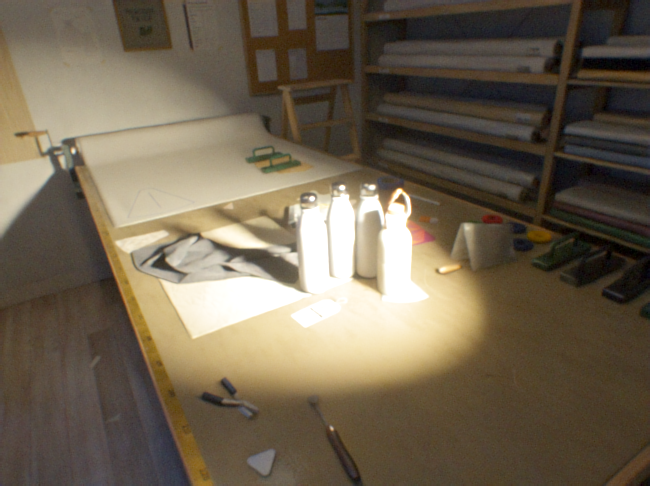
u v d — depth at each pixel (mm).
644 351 849
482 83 3155
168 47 2787
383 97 3545
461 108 2900
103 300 2836
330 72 3451
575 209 2359
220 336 965
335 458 674
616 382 781
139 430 1868
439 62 2891
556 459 651
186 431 735
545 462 648
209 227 1527
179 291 1146
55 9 2441
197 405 787
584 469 635
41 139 2622
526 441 682
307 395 794
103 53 2632
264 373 852
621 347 862
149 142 2585
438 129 3026
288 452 688
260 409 770
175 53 2837
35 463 1747
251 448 698
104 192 1952
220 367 874
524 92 2897
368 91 3637
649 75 1904
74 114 2665
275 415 756
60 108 2617
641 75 1929
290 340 939
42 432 1886
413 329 950
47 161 2678
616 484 612
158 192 1910
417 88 3719
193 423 750
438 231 1394
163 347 941
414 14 2930
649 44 2054
